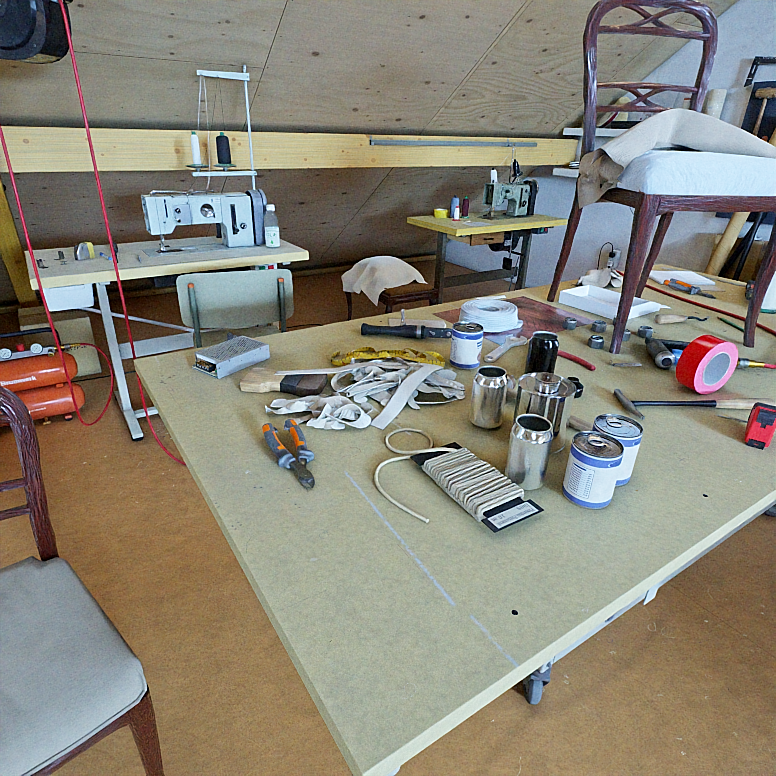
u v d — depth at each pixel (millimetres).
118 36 2109
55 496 2073
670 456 968
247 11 2182
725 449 995
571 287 2016
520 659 587
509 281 5246
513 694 1394
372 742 503
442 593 667
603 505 823
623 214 4090
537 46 3003
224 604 1630
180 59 2314
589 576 700
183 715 1321
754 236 3193
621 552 742
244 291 2084
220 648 1493
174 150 2716
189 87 2488
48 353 2415
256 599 1650
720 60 3323
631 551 744
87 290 2099
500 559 723
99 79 2284
